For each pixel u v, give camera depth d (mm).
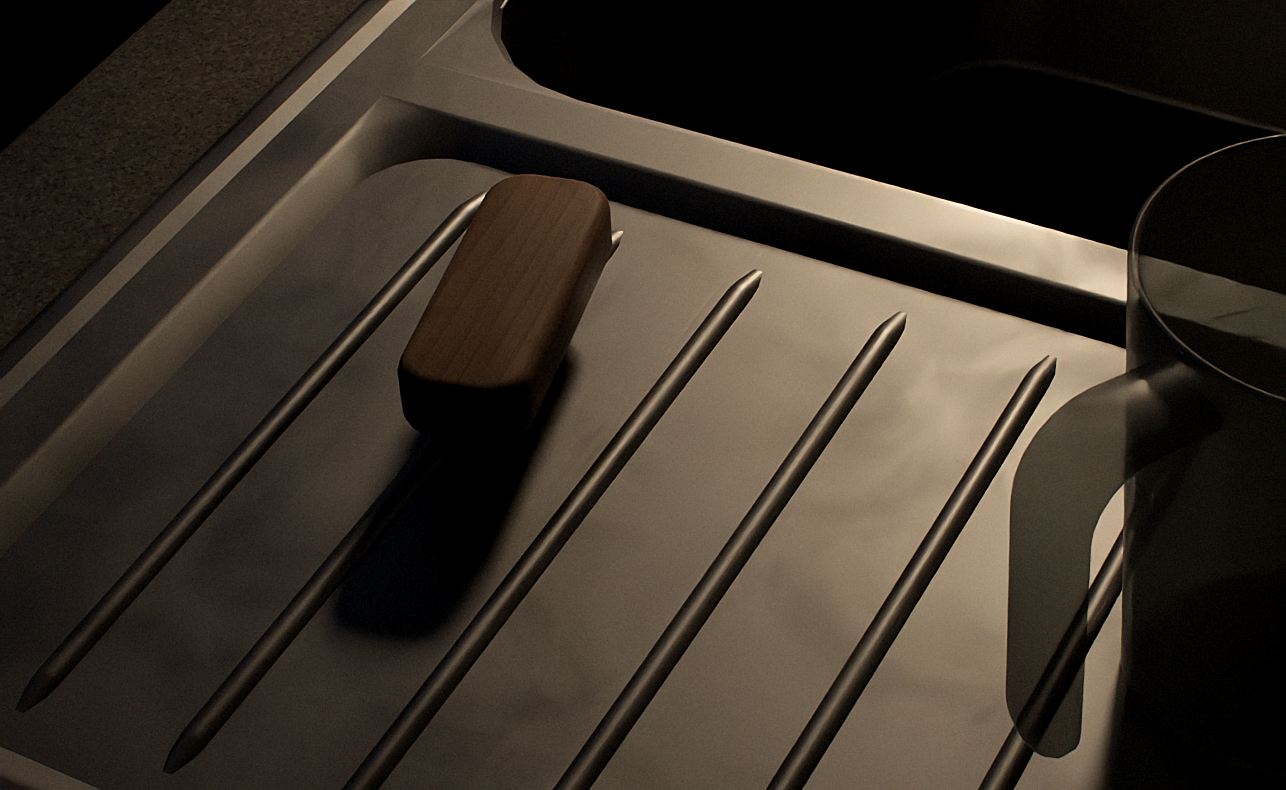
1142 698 648
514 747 658
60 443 738
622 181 820
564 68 949
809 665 675
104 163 837
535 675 676
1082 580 567
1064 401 745
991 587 693
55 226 814
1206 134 1226
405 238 809
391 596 698
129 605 699
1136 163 1211
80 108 860
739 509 718
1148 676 639
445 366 709
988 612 686
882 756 652
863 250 791
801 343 767
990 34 1257
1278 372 658
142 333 771
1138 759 647
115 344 767
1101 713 659
